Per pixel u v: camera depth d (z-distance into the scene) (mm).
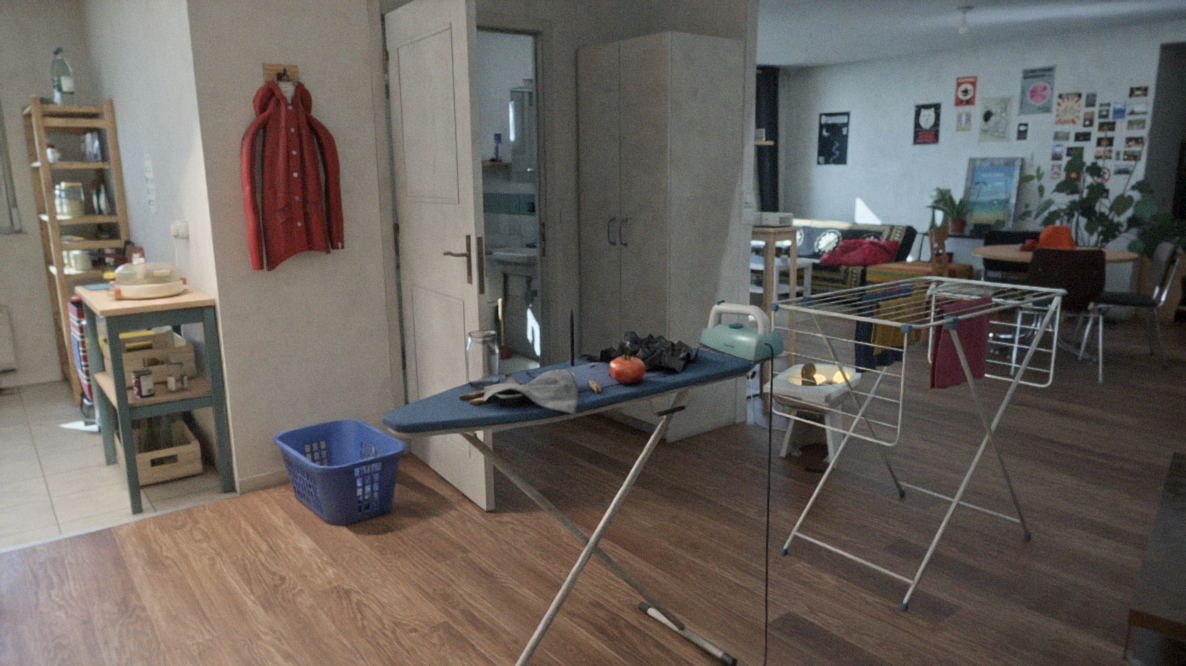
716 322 2317
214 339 3347
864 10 5924
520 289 5857
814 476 3586
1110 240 6641
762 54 8176
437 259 3347
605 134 4072
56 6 5103
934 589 2619
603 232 4192
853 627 2409
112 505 3358
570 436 4160
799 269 8258
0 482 3624
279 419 3518
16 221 5067
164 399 3302
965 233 7647
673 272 3877
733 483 3517
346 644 2351
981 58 7722
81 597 2630
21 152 5108
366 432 3504
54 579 2749
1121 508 3217
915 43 7555
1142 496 3330
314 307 3537
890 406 4615
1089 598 2554
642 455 2120
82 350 4441
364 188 3595
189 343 3565
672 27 4313
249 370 3406
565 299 4391
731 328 2260
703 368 2056
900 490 3339
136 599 2613
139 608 2559
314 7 3343
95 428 4380
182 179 3511
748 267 4203
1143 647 2019
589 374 2001
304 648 2334
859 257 7786
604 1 4246
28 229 5192
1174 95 6977
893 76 8460
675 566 2790
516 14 3934
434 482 3566
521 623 2450
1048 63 7263
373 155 3597
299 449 3476
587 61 4107
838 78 8981
